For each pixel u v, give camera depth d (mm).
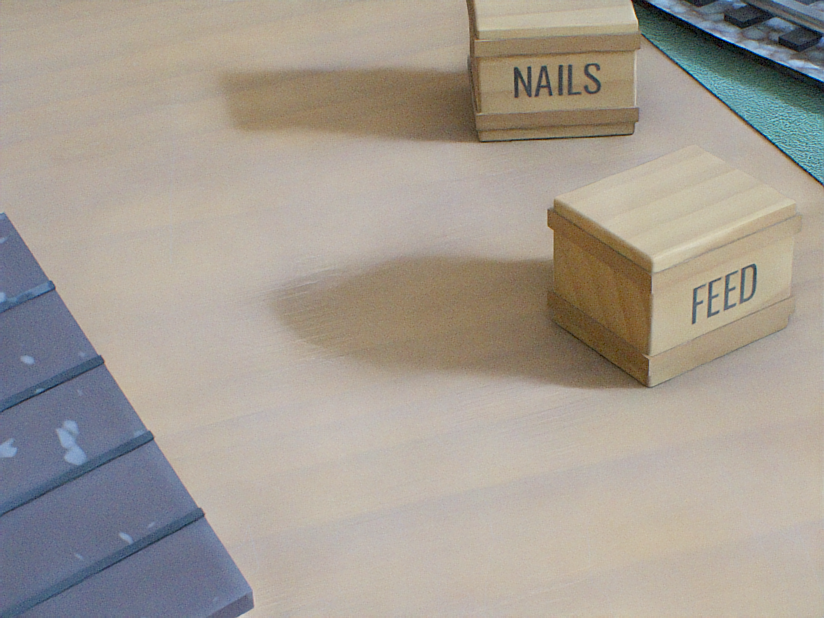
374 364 440
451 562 387
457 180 504
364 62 557
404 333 450
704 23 558
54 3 592
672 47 559
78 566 281
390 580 383
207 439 420
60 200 500
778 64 539
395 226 487
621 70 510
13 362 290
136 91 546
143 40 571
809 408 424
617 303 429
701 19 560
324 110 535
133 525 286
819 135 517
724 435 417
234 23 579
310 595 380
